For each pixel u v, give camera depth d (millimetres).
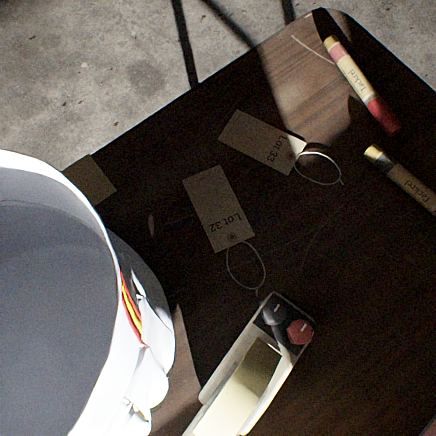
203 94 518
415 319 430
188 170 485
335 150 493
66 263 442
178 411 403
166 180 481
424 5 1511
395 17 1494
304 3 1516
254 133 498
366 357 418
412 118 506
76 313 422
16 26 1486
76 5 1516
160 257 452
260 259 447
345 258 451
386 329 427
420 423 399
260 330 337
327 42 526
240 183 479
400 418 401
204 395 334
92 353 412
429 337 424
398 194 475
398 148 493
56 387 390
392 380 411
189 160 489
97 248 441
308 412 403
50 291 429
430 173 483
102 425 264
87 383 399
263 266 444
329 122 505
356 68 509
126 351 263
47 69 1427
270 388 324
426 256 451
